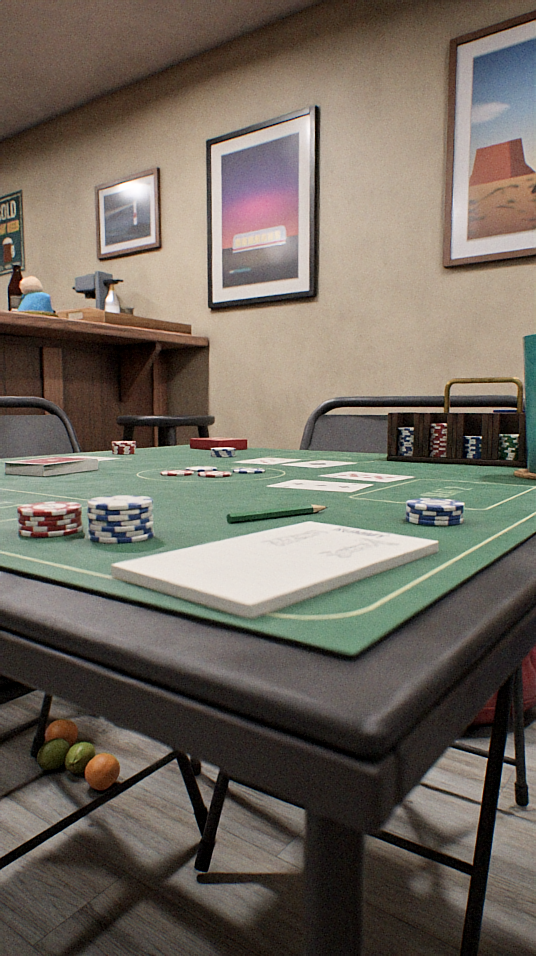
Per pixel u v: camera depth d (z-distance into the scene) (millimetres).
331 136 2182
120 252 2817
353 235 2168
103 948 935
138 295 2803
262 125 2318
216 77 2444
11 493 585
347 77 2127
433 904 1017
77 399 2387
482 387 1960
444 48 1933
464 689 220
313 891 226
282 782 185
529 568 326
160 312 2734
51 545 367
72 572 307
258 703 188
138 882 1065
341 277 2209
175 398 2729
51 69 2592
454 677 210
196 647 220
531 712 1652
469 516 461
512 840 1166
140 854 1131
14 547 362
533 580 306
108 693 229
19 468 744
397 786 180
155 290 2739
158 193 2658
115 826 1206
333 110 2168
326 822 220
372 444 1218
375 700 180
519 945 940
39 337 2229
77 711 1660
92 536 378
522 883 1061
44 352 2246
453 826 1205
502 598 275
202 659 209
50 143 3058
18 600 273
